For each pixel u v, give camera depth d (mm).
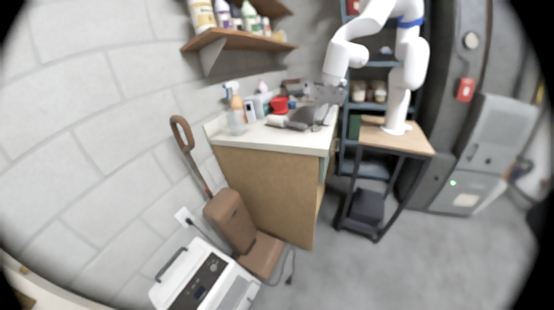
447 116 558
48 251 154
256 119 831
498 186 450
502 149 336
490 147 391
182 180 621
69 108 223
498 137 338
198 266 468
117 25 270
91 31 211
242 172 740
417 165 828
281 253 957
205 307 347
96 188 314
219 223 599
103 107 311
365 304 547
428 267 556
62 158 221
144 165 462
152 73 430
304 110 803
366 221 844
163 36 420
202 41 461
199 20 413
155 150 496
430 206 806
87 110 270
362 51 337
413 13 271
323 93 433
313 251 921
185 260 487
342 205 1197
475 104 405
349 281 688
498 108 292
